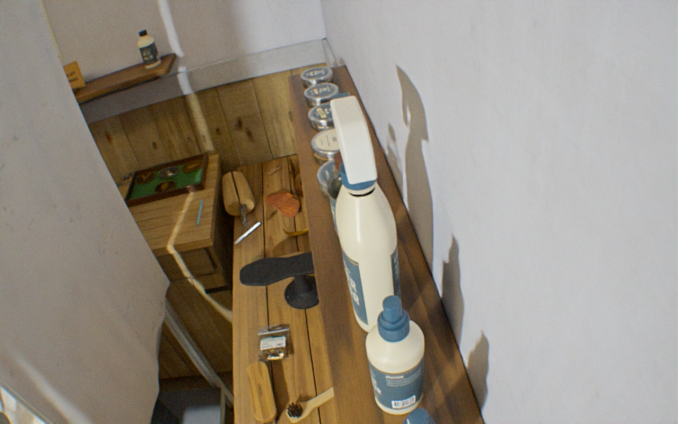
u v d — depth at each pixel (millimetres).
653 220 137
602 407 186
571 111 183
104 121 1667
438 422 439
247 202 1605
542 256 247
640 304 151
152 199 1646
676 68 106
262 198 1695
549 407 257
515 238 286
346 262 482
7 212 661
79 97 1422
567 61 174
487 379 403
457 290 473
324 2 1344
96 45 1461
